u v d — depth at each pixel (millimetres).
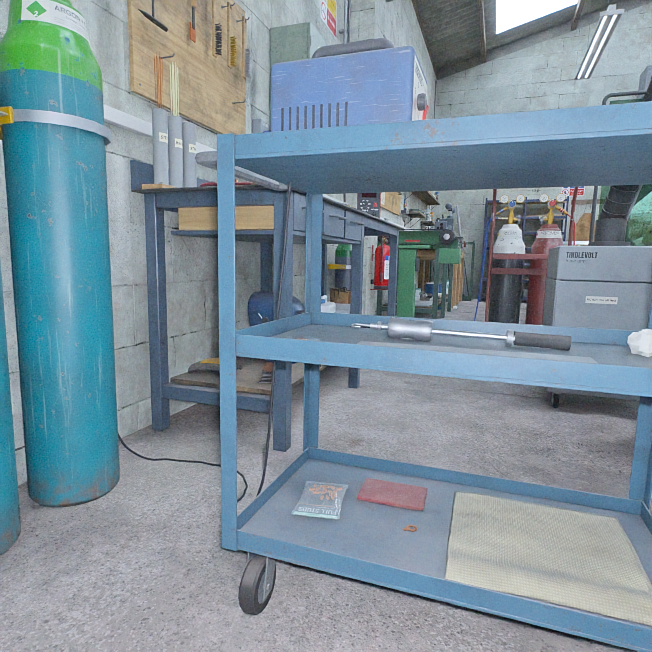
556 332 1009
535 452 1667
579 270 2031
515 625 865
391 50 765
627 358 833
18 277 1157
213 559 1037
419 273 7806
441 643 821
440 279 9024
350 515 976
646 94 1801
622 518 986
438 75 8580
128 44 1630
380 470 1186
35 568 995
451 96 8551
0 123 1086
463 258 8216
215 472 1460
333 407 2134
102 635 823
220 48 2108
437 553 854
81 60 1131
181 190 1609
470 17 7096
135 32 1627
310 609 894
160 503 1269
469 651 805
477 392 2432
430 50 7669
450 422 1964
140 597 917
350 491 1078
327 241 2070
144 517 1199
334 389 2434
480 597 719
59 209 1133
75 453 1222
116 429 1337
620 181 898
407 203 6670
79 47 1135
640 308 1958
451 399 2297
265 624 855
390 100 775
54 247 1139
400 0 5438
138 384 1787
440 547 872
